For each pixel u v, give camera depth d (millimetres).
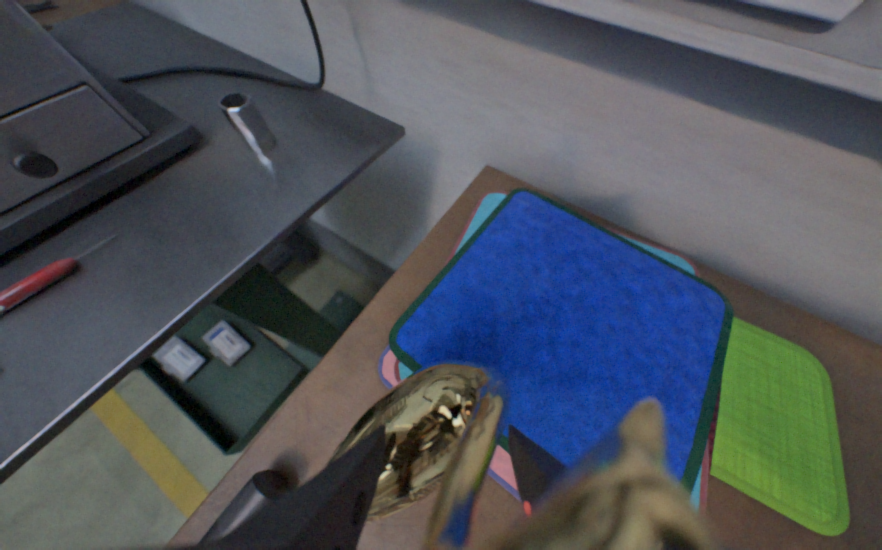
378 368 215
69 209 205
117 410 967
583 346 218
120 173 219
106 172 212
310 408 202
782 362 228
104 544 804
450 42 272
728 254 277
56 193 200
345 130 280
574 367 210
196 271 198
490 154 348
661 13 150
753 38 139
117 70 317
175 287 191
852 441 205
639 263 259
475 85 291
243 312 499
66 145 196
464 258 258
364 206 681
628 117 237
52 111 184
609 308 235
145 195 230
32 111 178
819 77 137
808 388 219
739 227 253
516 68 257
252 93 305
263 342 551
